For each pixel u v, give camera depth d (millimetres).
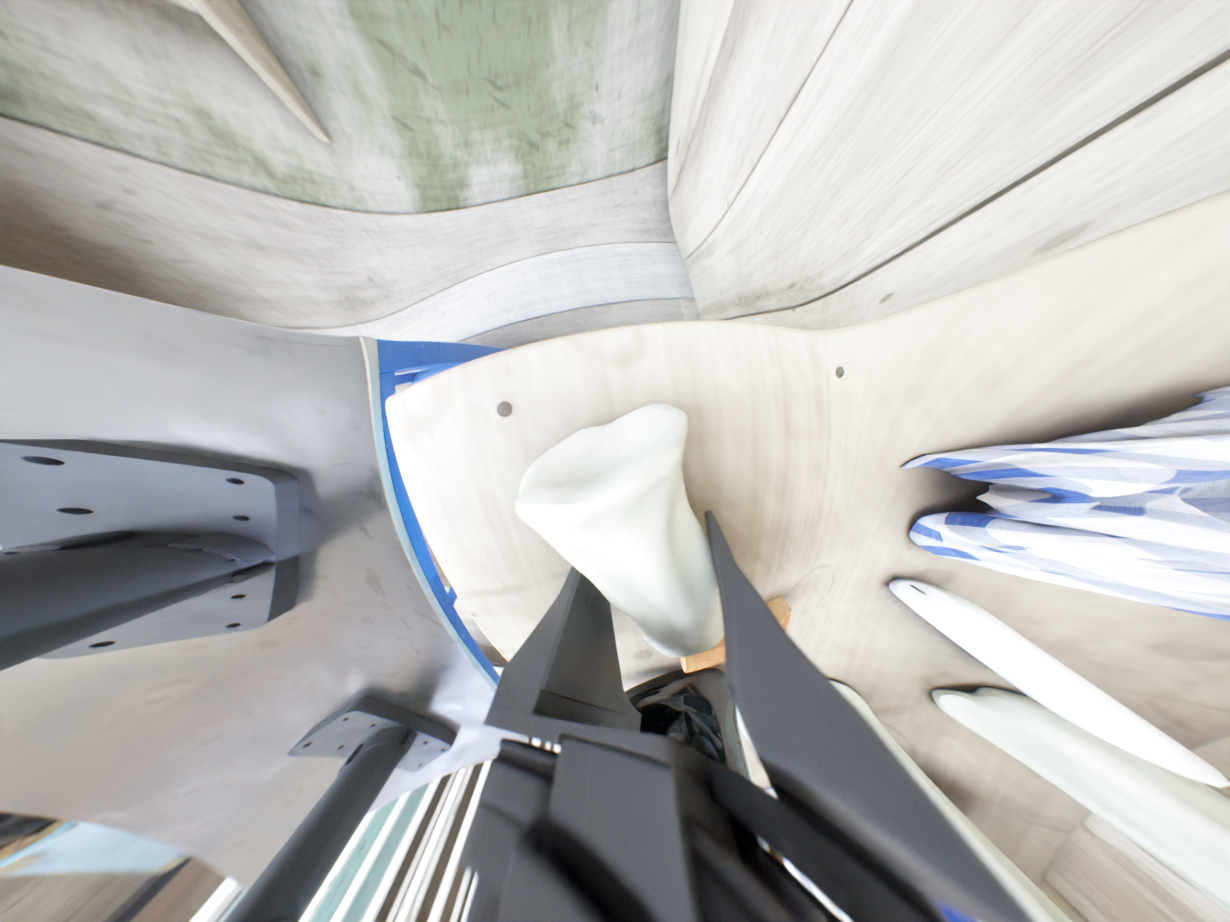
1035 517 118
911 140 243
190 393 161
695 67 524
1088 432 127
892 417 119
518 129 629
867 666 212
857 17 294
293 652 262
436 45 609
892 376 111
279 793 347
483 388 111
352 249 705
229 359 153
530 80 614
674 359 110
